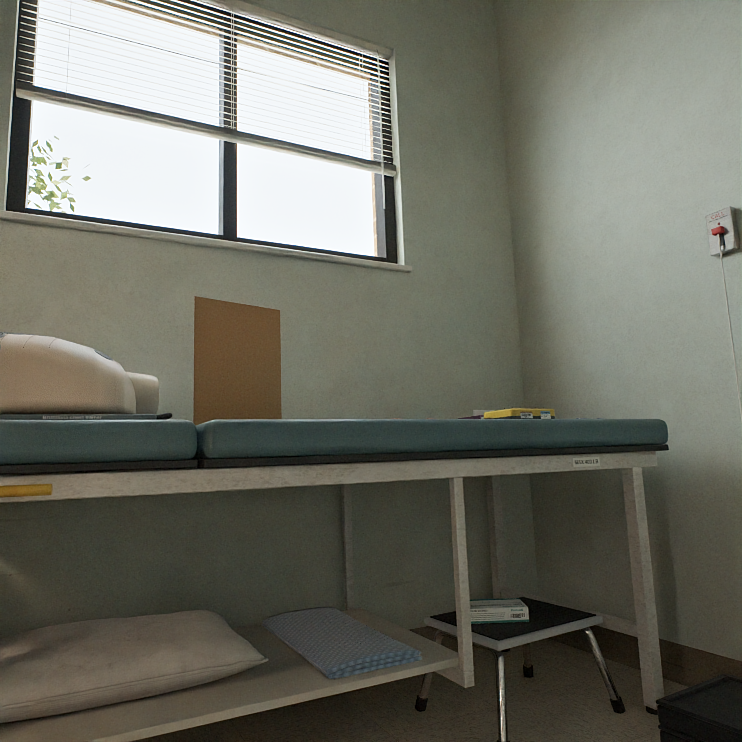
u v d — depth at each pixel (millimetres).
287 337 1824
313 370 1848
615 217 1877
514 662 1825
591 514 1919
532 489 2166
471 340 2151
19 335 1085
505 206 2328
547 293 2134
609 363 1878
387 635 1428
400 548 1894
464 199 2236
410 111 2180
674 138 1700
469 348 2141
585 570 1932
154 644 1104
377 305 1990
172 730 982
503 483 2120
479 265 2221
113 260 1623
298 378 1821
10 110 1566
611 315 1877
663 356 1707
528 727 1387
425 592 1911
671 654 1645
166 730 978
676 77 1701
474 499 2053
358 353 1930
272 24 1992
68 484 925
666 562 1674
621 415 1829
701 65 1633
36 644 1101
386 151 2158
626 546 1795
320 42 2097
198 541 1616
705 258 1604
